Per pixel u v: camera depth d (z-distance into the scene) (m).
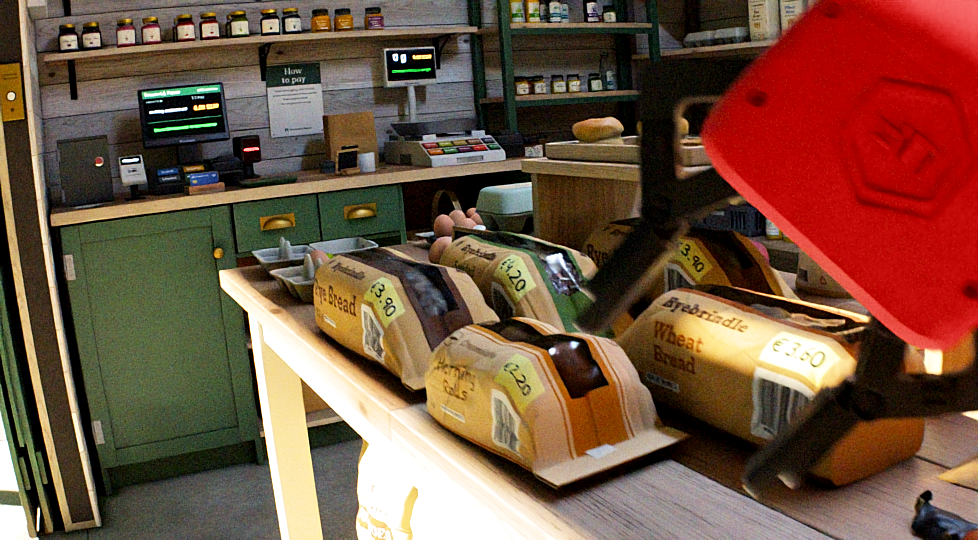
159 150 2.977
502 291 0.944
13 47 2.020
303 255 1.567
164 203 2.431
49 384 2.178
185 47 2.778
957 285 0.217
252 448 2.733
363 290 0.913
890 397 0.237
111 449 2.464
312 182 2.617
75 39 2.638
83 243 2.362
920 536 0.469
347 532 2.221
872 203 0.226
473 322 0.880
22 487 2.139
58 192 2.840
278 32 2.930
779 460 0.248
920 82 0.218
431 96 3.401
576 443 0.620
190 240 2.500
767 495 0.553
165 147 2.985
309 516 1.638
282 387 1.581
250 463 2.722
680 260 0.992
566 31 3.296
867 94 0.225
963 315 0.217
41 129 2.593
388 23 3.281
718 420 0.638
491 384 0.640
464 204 3.502
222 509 2.387
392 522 1.448
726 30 3.229
